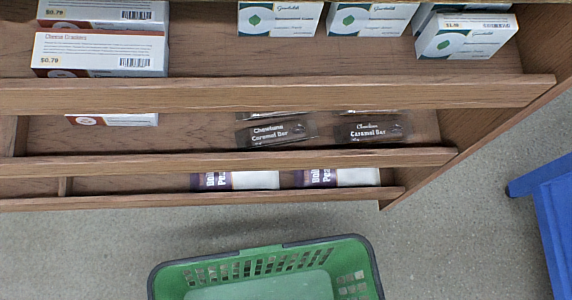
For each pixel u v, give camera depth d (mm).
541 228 1092
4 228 1091
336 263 1056
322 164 709
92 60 463
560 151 1285
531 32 530
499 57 548
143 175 916
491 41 509
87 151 695
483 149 1266
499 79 486
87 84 443
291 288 1102
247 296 1088
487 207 1215
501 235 1194
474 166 1248
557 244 1054
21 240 1086
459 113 694
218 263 907
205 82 455
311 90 473
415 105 523
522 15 545
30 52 497
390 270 1141
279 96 481
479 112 640
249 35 525
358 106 516
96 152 696
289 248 906
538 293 1155
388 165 734
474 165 1249
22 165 637
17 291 1051
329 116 748
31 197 883
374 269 900
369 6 487
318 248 937
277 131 709
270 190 883
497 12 494
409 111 753
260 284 1099
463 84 481
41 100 460
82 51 465
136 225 1120
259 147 707
